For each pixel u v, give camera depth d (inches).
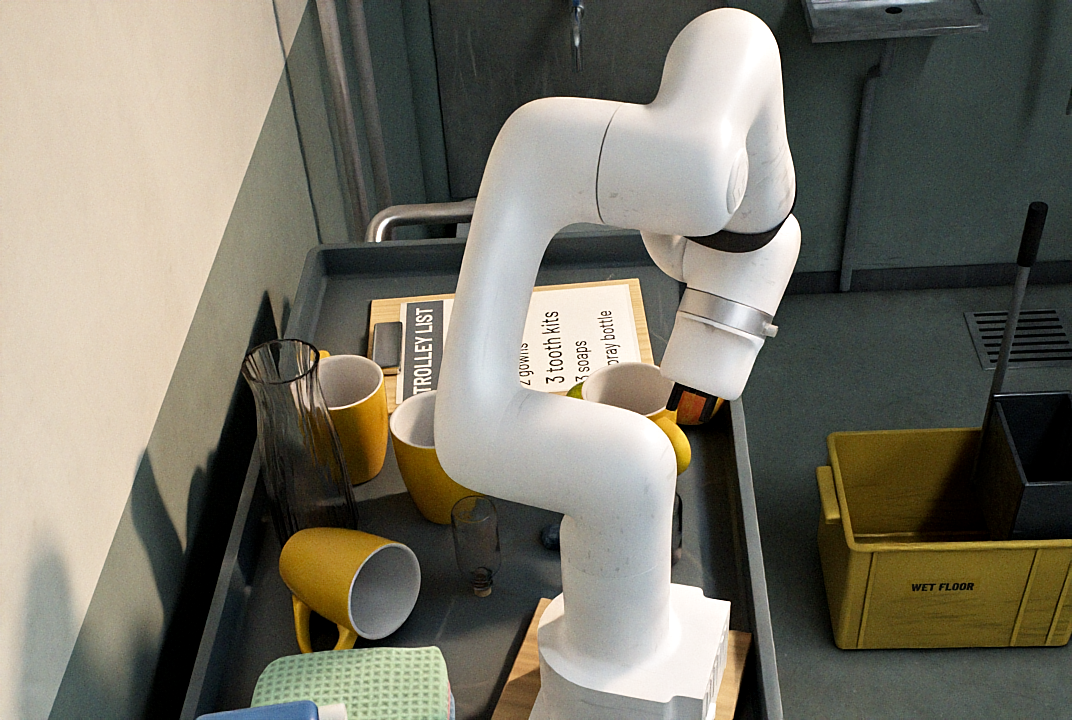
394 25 105.00
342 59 68.26
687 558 48.20
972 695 90.93
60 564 39.72
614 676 39.75
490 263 35.79
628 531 35.80
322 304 62.05
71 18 41.36
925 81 110.94
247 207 61.12
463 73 112.38
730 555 48.12
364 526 50.96
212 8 56.28
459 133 116.24
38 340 38.51
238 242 59.51
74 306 41.15
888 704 91.03
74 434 40.95
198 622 52.73
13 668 36.49
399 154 106.21
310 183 74.18
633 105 34.92
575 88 112.76
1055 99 111.40
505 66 111.74
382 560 47.44
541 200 35.60
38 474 38.33
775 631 96.59
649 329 58.35
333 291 62.75
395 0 105.75
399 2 107.80
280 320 66.81
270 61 65.86
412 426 50.00
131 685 45.32
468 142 116.80
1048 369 114.89
